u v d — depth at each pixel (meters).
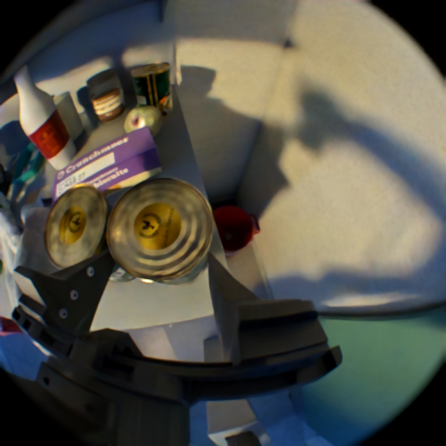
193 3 0.164
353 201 0.358
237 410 0.210
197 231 0.124
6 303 0.124
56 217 0.114
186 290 0.220
